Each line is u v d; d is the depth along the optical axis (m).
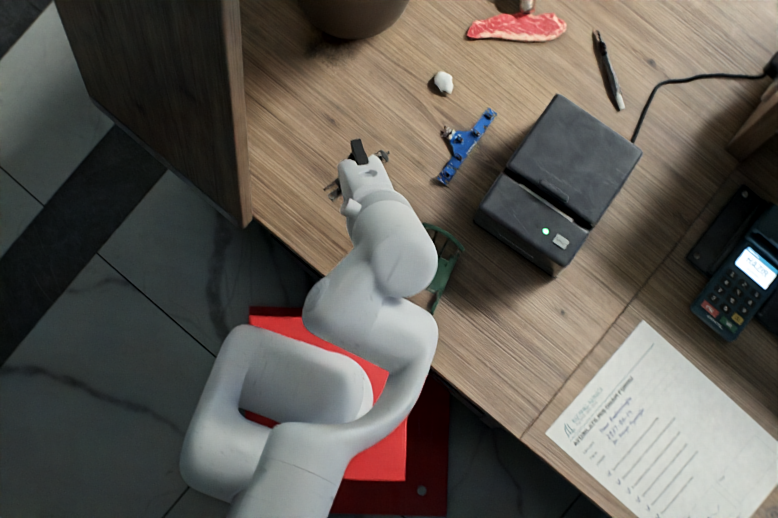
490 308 1.734
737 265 1.700
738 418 1.712
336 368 1.403
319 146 1.765
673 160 1.761
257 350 1.398
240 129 1.377
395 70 1.780
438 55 1.782
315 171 1.760
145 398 2.456
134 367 2.464
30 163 2.520
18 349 2.469
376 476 1.685
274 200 1.755
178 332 2.473
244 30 1.789
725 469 1.702
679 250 1.744
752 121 1.648
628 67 1.779
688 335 1.728
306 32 1.788
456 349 1.726
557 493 2.428
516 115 1.770
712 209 1.752
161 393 2.457
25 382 2.461
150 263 2.492
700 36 1.786
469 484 2.431
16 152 2.524
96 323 2.476
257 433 1.369
